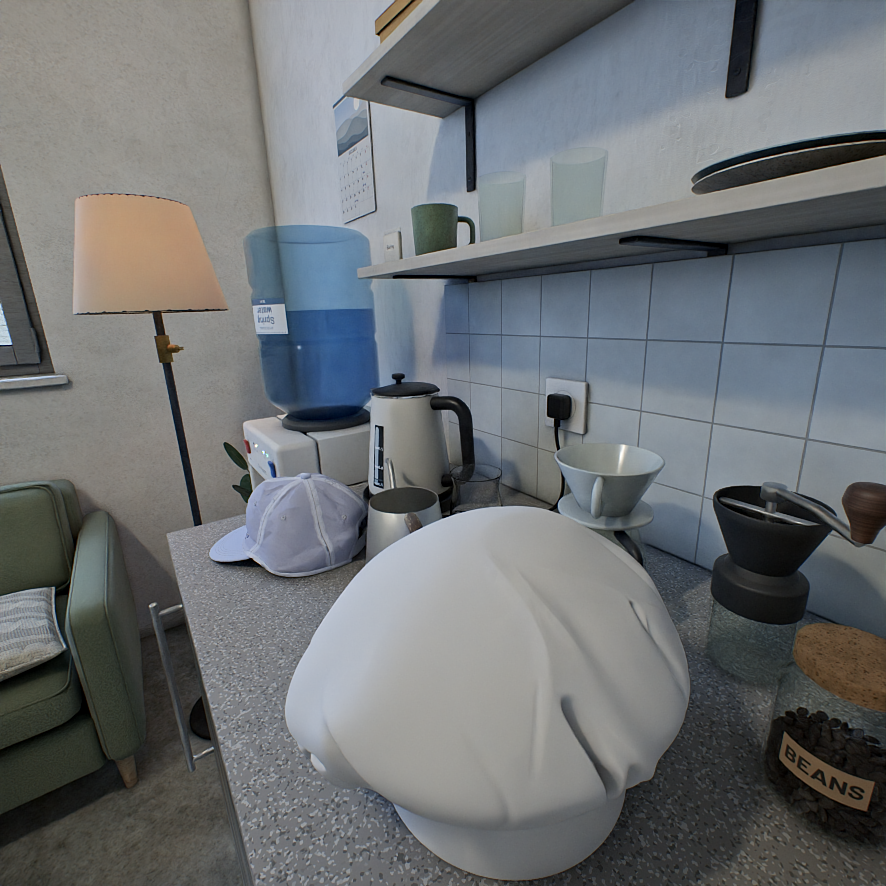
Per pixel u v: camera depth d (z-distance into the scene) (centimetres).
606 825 31.0
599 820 30.2
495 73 74.8
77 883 107.8
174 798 126.2
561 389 77.0
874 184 28.5
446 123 91.2
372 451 82.9
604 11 60.0
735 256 53.2
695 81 54.2
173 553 72.2
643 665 27.0
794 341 50.1
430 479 81.5
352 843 31.9
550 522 33.8
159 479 182.1
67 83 145.1
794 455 52.0
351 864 30.7
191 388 182.0
